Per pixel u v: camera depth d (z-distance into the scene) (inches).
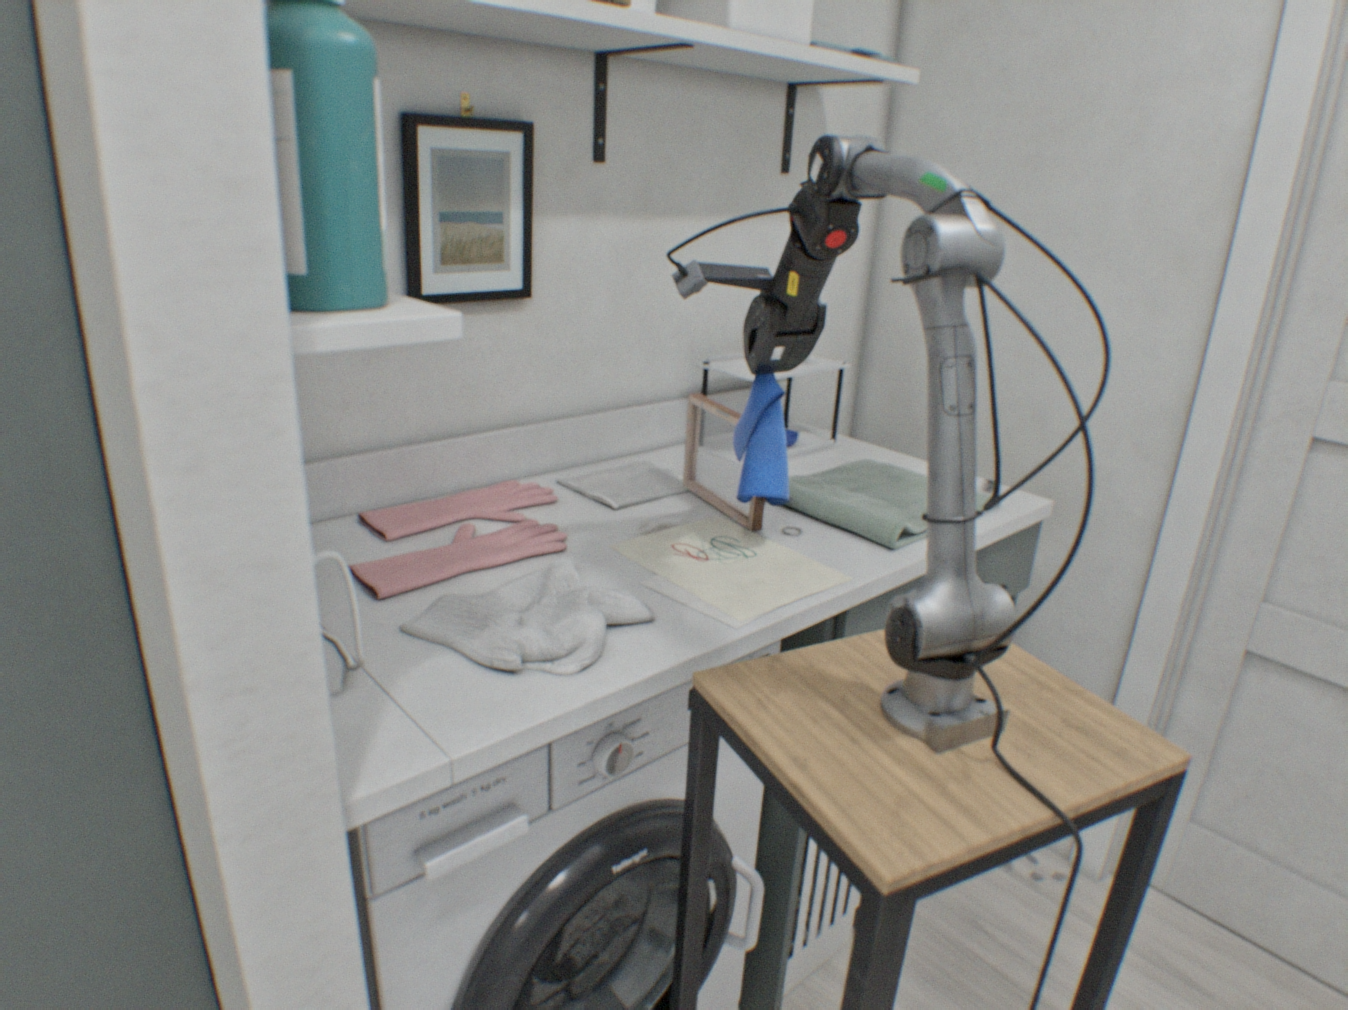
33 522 25.07
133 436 21.57
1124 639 69.15
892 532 51.02
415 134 47.75
